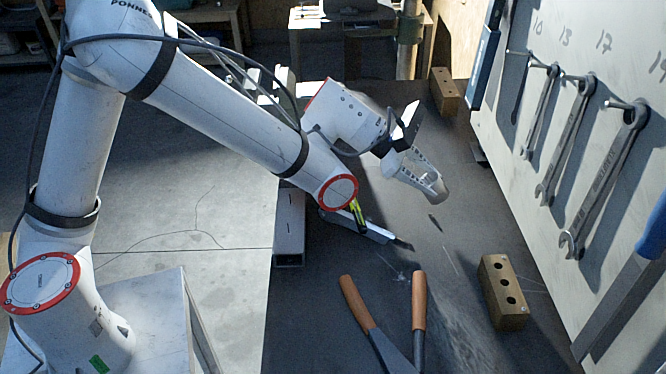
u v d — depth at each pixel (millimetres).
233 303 1819
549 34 673
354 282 797
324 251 853
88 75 603
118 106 669
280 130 672
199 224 2166
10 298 634
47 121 2935
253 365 1615
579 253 614
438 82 1214
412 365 654
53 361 708
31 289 645
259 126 639
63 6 3107
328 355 693
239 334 1712
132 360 786
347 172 770
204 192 2343
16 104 3127
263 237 2090
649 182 470
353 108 820
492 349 691
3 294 639
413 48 1652
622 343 523
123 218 2213
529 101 753
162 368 773
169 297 886
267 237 2089
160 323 841
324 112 820
